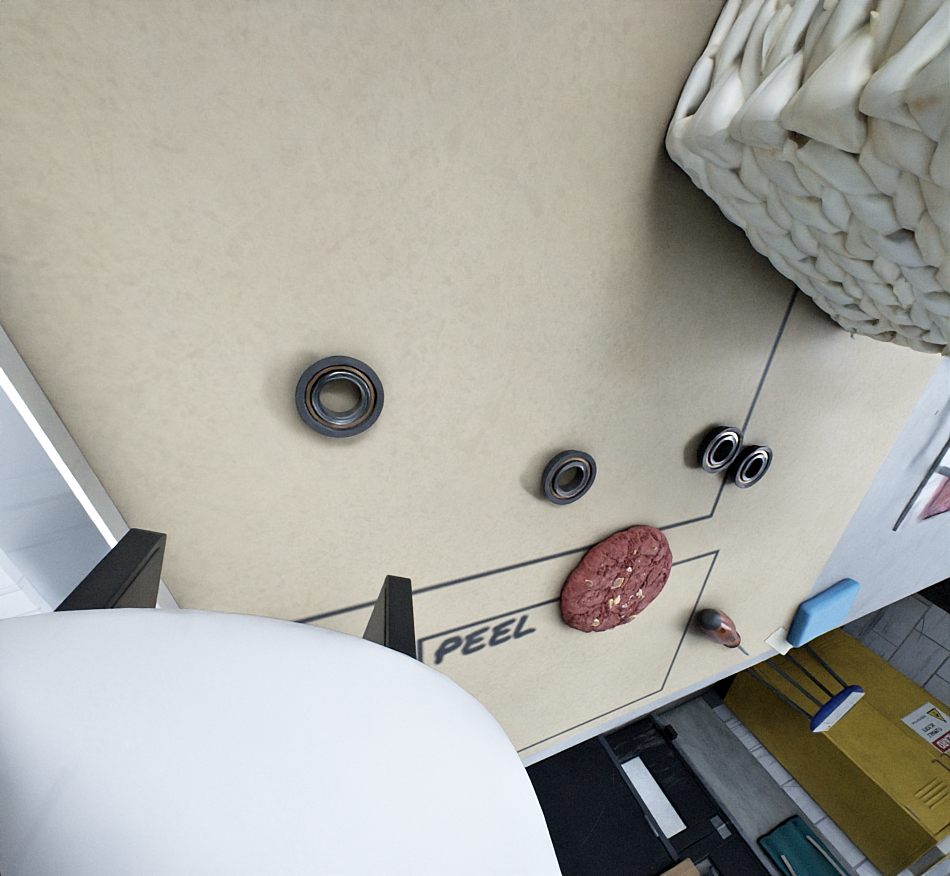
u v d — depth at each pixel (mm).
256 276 147
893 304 212
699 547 342
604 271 197
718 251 216
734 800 2474
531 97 154
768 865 2160
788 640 511
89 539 151
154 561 61
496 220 169
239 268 144
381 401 177
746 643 476
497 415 211
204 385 157
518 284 184
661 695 452
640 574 302
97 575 52
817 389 304
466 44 140
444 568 245
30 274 126
